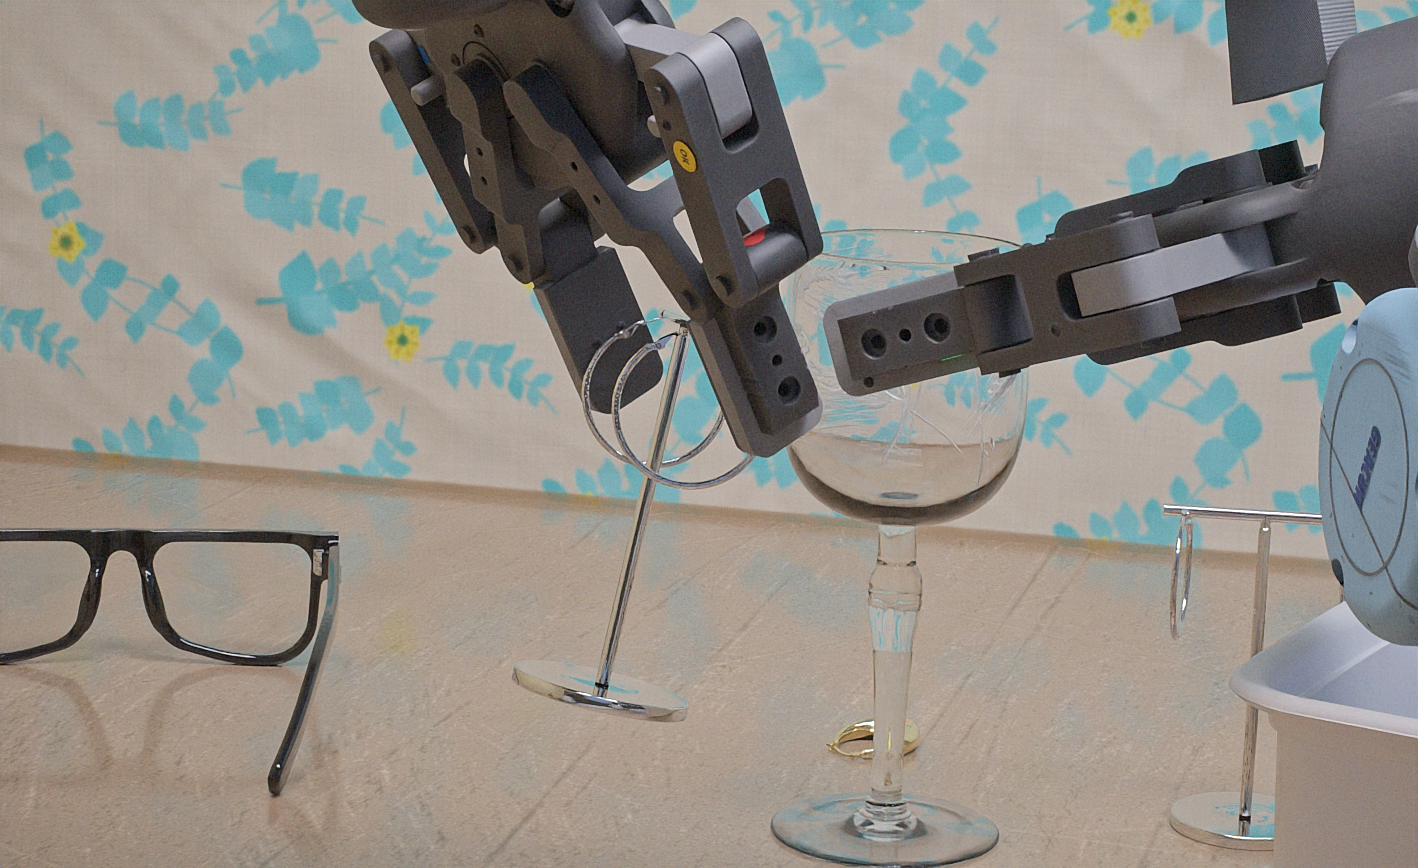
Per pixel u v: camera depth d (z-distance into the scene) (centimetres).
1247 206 61.2
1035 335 62.7
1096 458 123.1
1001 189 122.0
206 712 97.1
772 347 69.1
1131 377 122.1
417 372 129.6
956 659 106.4
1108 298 60.5
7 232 133.1
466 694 100.1
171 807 87.7
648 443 127.7
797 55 123.0
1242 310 63.8
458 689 100.7
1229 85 119.0
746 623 110.3
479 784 90.8
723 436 126.8
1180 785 93.0
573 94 67.6
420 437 130.1
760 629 109.6
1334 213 60.7
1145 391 122.1
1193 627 111.8
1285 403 120.8
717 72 64.2
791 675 103.7
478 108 69.8
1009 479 124.1
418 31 73.6
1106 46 119.9
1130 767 94.6
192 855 83.7
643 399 127.3
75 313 133.0
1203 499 122.3
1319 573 120.8
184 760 92.1
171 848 84.2
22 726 94.9
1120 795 91.8
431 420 129.9
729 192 65.3
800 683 102.8
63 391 133.9
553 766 92.8
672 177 68.2
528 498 129.4
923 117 122.2
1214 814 89.0
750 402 69.8
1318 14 62.7
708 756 94.3
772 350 69.2
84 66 130.8
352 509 126.4
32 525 121.6
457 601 112.1
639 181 125.6
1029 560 121.4
